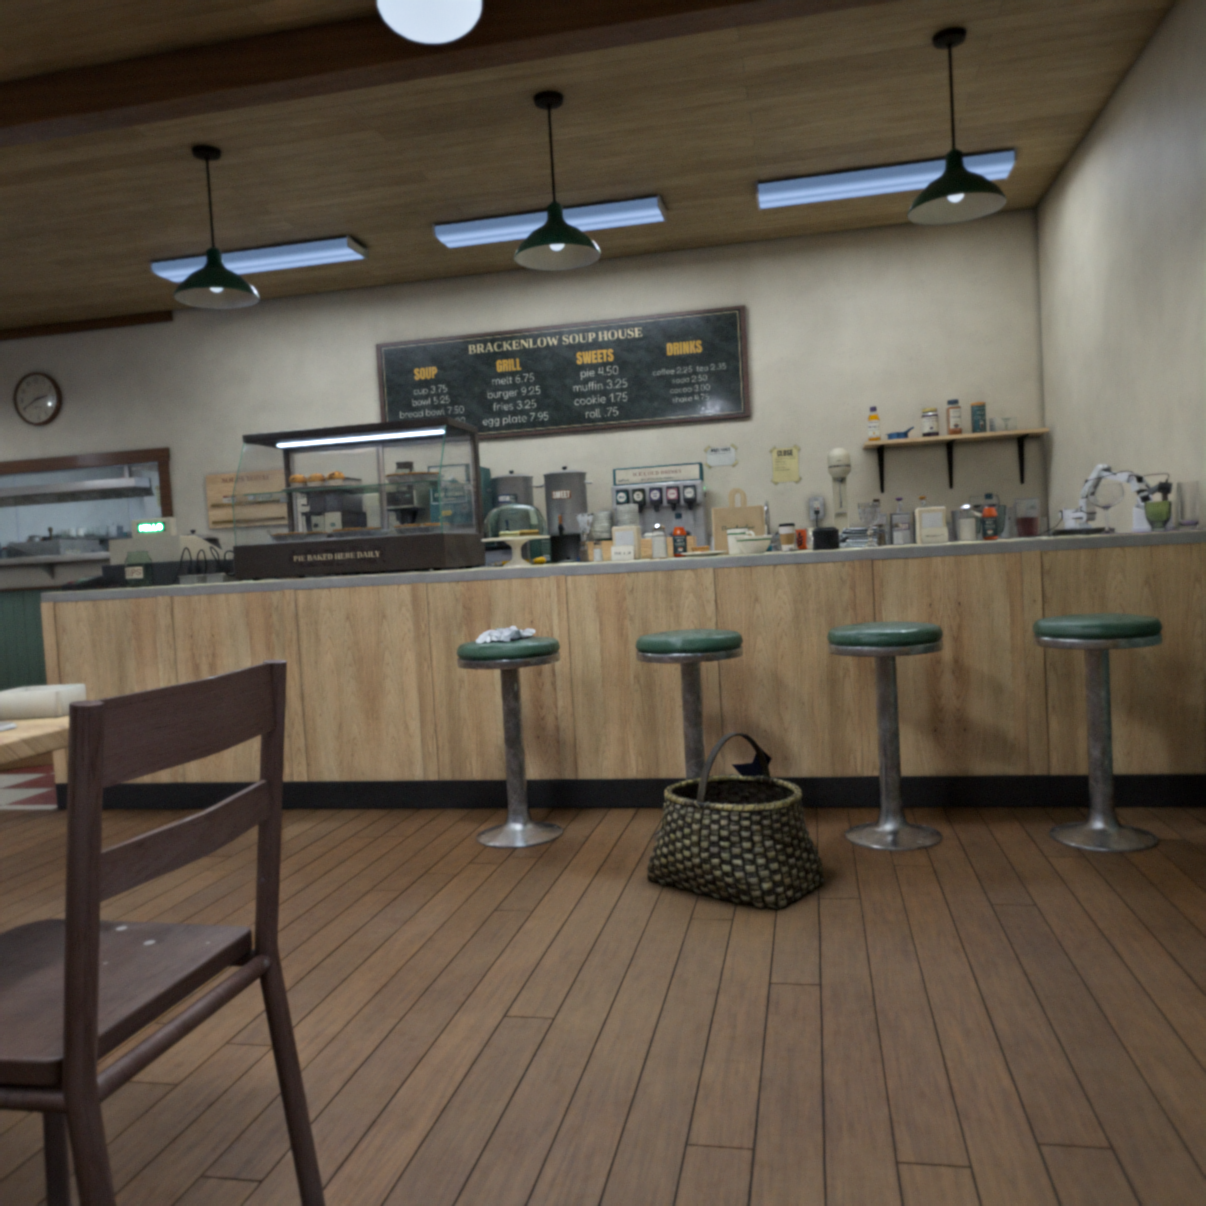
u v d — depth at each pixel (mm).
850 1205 1421
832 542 3536
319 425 6511
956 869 2819
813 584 3524
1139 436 4022
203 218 4995
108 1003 1157
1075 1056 1787
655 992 2142
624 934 2477
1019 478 5656
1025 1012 1961
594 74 3725
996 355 5645
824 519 5889
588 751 3726
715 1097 1720
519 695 3380
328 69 3281
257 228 5184
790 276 5852
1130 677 3329
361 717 3906
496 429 6242
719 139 4383
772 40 3548
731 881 2605
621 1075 1810
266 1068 1908
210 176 4475
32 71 3475
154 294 6279
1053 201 5188
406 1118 1708
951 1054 1818
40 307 6428
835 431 5848
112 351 6792
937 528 3615
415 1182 1530
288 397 6545
